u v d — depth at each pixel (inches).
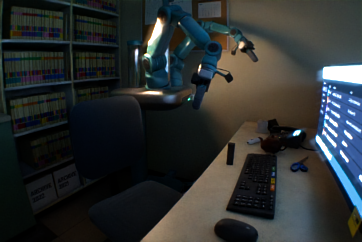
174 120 74.70
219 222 18.31
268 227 18.32
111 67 78.54
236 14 56.65
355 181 13.43
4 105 44.14
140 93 46.12
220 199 23.85
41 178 56.17
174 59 57.05
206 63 29.47
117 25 77.74
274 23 51.97
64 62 61.51
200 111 69.09
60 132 62.19
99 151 37.72
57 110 60.10
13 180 43.00
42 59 52.96
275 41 53.04
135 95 46.37
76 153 34.85
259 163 31.33
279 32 51.89
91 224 56.66
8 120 41.06
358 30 40.34
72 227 54.37
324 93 25.86
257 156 34.17
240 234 16.41
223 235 17.23
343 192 15.49
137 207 37.23
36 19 48.72
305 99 52.12
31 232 49.28
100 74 74.04
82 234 52.04
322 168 29.37
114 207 36.78
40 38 51.29
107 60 76.35
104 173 39.09
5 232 39.93
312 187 24.42
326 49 46.36
